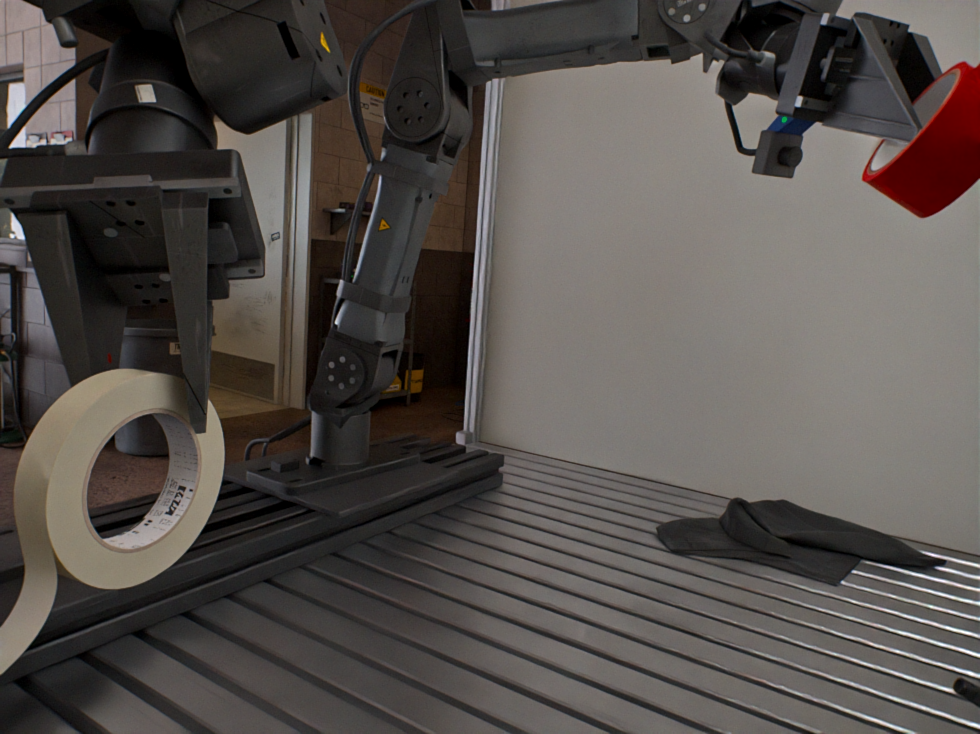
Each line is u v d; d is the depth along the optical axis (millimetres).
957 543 812
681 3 610
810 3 591
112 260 344
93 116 354
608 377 1026
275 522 653
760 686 522
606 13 637
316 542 668
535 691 489
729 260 924
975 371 791
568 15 647
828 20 519
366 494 718
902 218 817
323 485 725
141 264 349
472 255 6579
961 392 799
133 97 352
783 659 551
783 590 675
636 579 676
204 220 318
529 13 657
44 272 311
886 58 506
